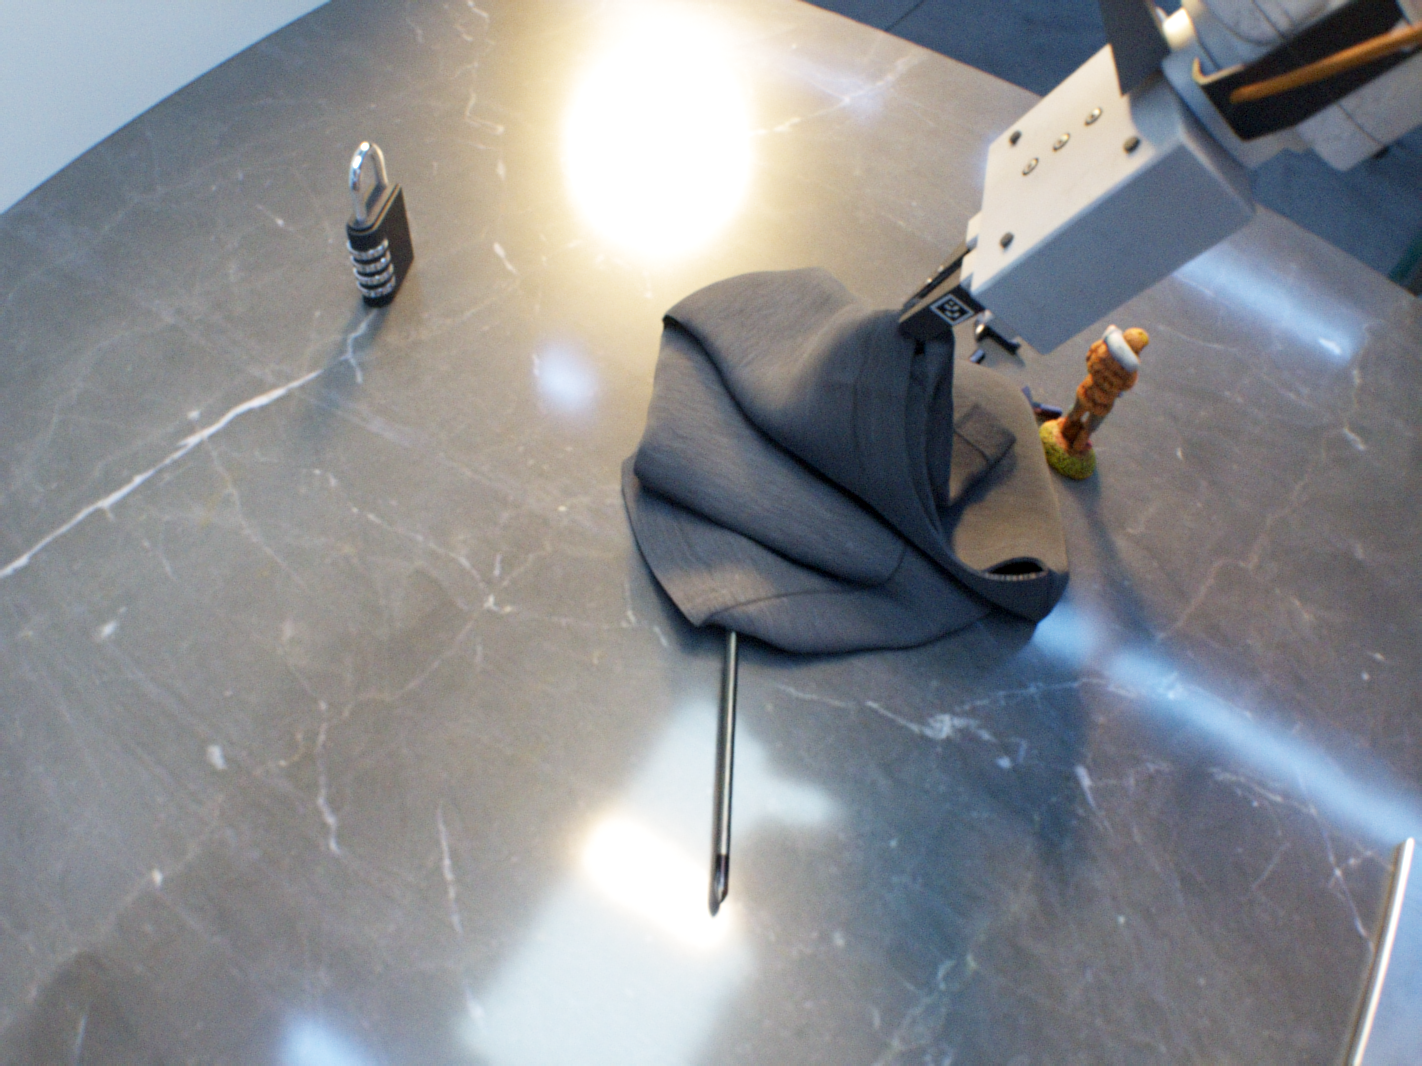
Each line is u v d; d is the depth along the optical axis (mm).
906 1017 355
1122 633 462
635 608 447
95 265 548
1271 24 204
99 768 377
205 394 495
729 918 372
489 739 405
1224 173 242
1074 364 565
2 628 406
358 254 503
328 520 458
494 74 690
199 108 650
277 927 351
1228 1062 347
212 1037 323
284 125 640
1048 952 372
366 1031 334
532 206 601
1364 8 186
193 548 442
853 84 723
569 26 741
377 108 656
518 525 466
